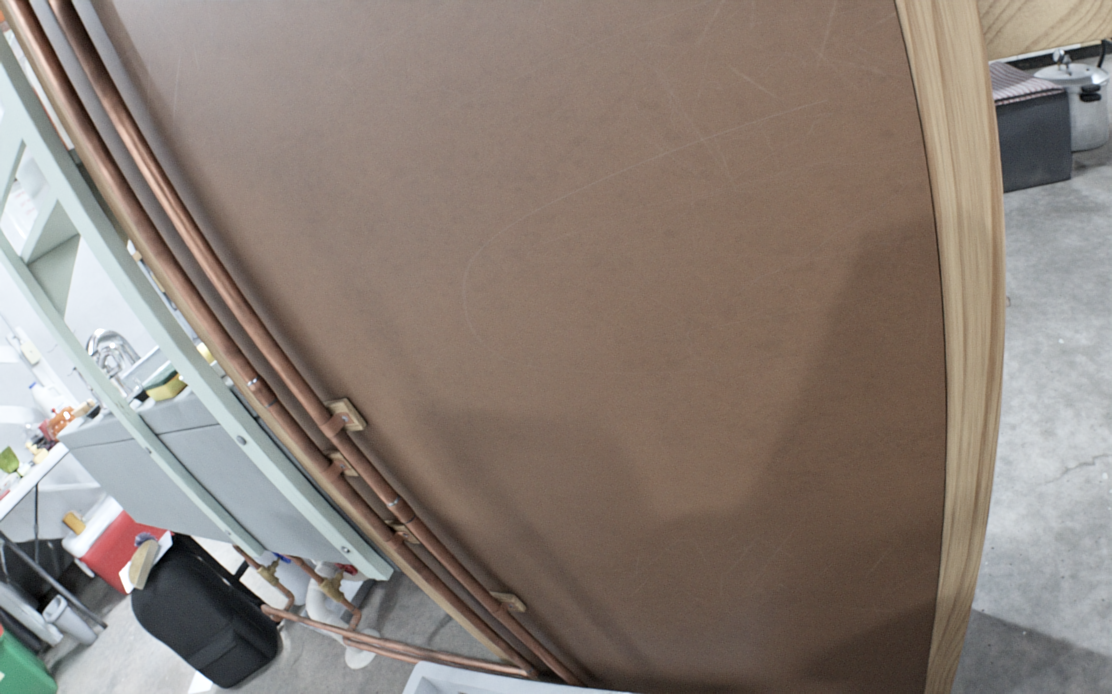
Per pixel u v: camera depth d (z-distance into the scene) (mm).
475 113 268
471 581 573
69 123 353
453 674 780
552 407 386
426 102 271
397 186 308
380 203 319
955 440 308
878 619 454
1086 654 584
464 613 638
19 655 1361
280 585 1161
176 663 1398
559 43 236
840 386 309
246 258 385
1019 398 1035
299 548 755
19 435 2386
